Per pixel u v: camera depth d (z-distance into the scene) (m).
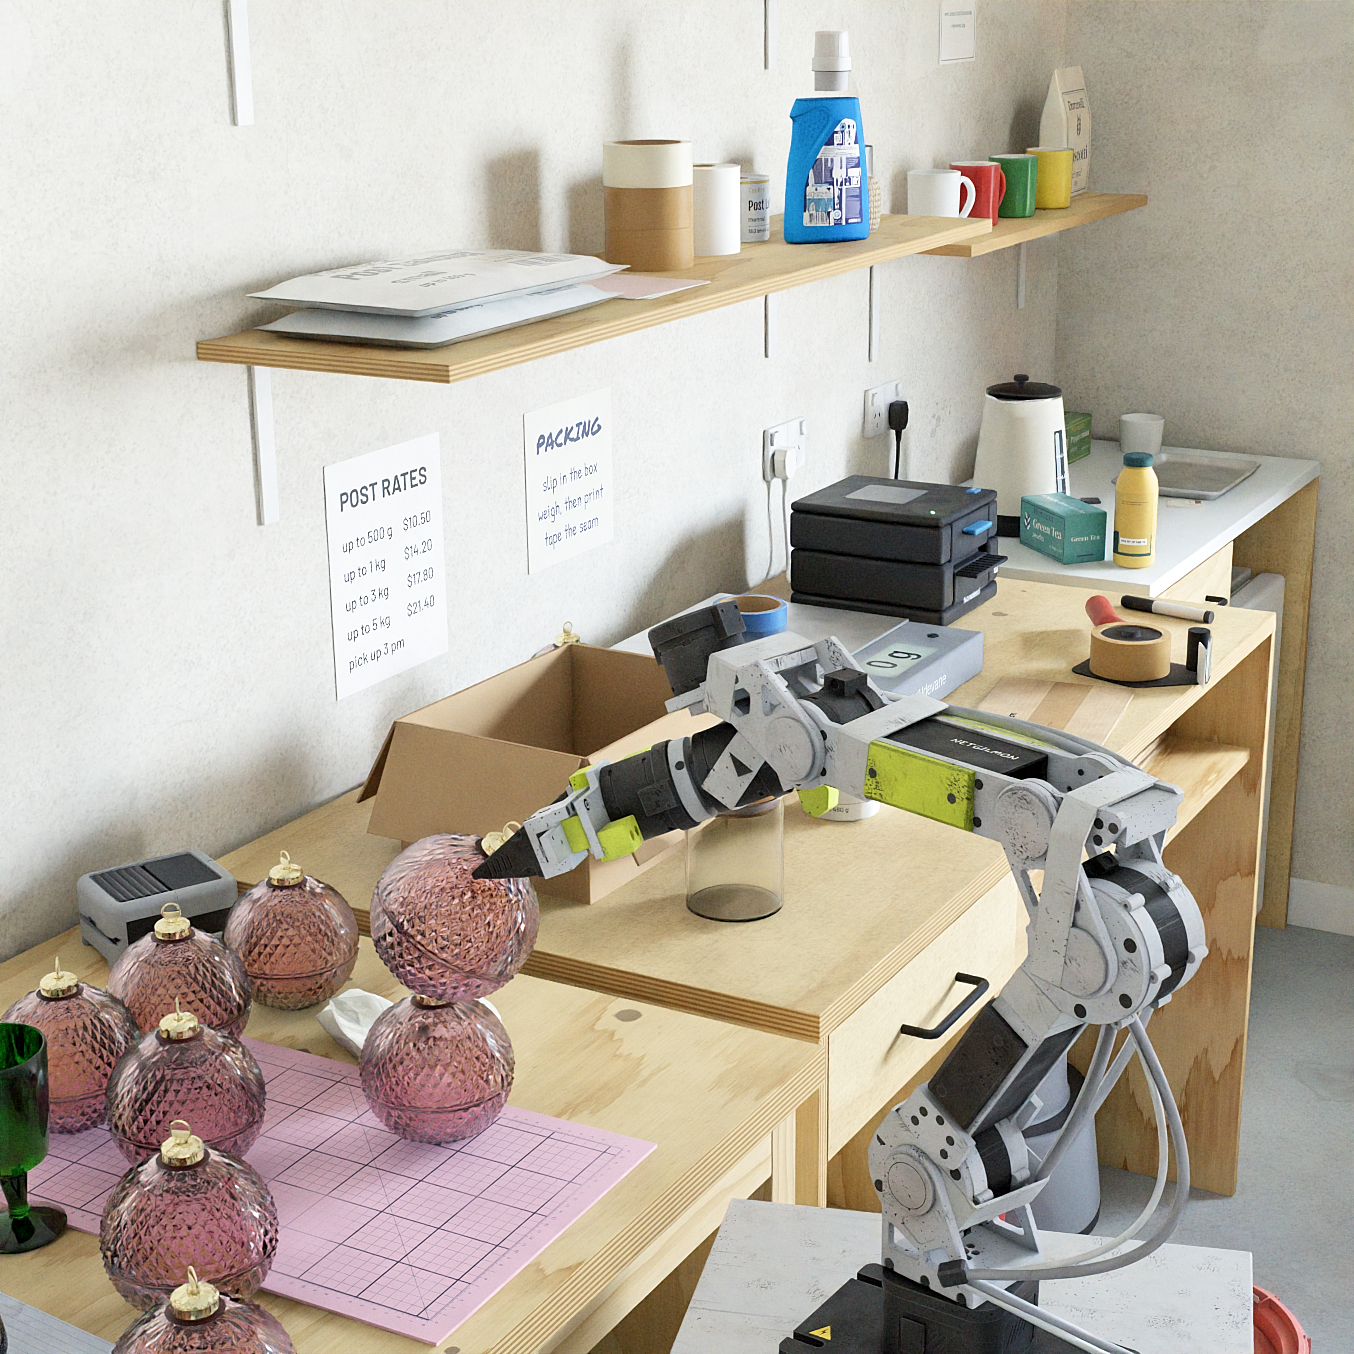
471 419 2.663
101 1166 1.740
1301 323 4.063
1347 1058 3.834
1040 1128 3.234
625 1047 1.928
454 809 2.223
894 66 3.525
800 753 1.448
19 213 2.010
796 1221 1.702
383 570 2.551
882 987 2.098
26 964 2.100
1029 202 3.696
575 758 2.174
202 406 2.254
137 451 2.183
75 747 2.165
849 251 2.840
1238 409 4.161
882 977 2.095
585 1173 1.723
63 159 2.047
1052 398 3.546
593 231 2.837
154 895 2.083
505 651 2.795
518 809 2.189
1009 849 1.342
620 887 2.258
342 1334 1.530
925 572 3.062
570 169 2.772
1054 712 2.746
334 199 2.388
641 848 2.184
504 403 2.718
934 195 3.434
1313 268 4.027
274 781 2.436
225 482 2.300
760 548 3.354
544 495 2.820
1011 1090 1.423
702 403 3.141
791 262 2.746
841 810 2.416
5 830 2.100
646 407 3.010
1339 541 4.134
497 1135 1.780
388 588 2.564
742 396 3.240
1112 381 4.265
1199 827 3.282
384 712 2.593
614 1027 1.965
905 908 2.201
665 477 3.080
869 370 3.598
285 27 2.283
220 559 2.310
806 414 3.425
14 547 2.061
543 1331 1.571
